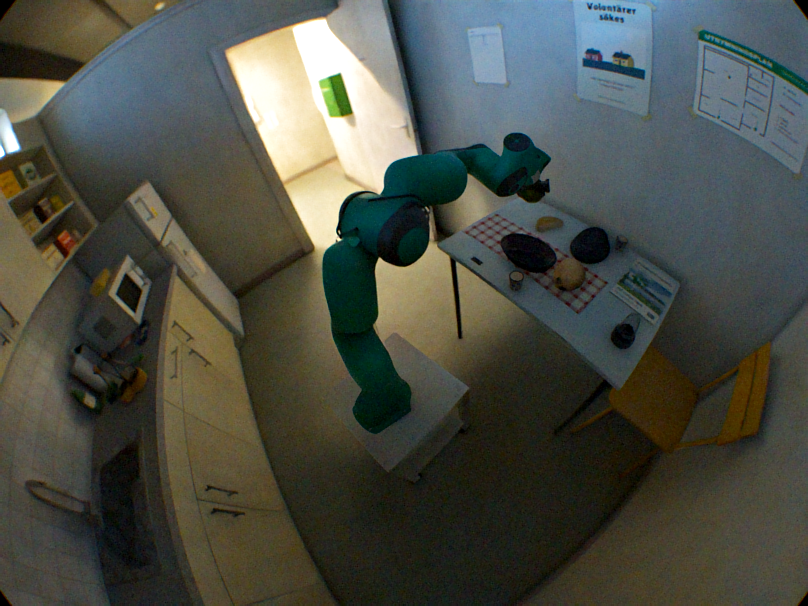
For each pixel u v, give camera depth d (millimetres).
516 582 770
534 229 1120
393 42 1159
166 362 941
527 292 914
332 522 1124
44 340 537
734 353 591
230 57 2513
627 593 298
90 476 498
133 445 612
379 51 1288
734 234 468
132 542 439
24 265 349
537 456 1153
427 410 892
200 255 1935
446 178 493
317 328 2004
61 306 719
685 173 554
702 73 281
